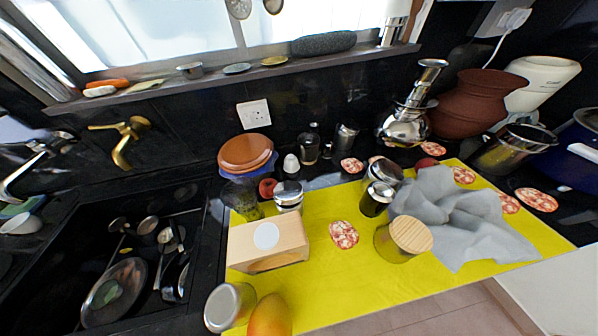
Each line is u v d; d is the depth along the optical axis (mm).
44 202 614
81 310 521
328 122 676
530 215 411
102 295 549
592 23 504
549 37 586
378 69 547
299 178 574
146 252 661
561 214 406
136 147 579
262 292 357
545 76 497
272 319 260
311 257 396
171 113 514
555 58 529
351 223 444
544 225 392
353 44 502
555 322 640
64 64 463
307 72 507
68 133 486
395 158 595
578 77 547
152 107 489
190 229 712
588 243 358
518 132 437
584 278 552
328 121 672
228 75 470
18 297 420
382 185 396
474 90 487
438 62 440
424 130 507
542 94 527
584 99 545
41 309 453
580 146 380
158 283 561
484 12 479
